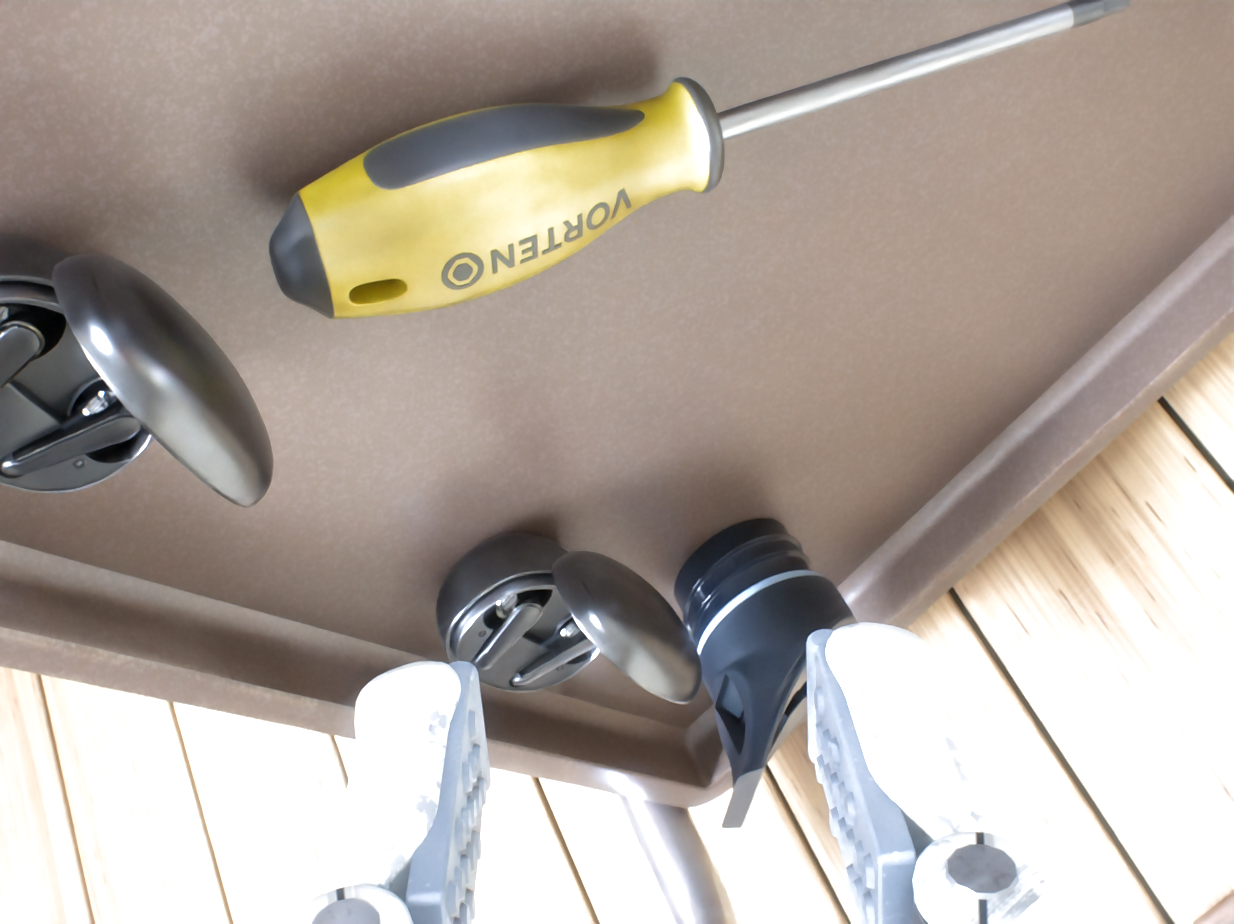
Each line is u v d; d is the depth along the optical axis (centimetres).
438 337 39.1
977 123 42.4
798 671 47.3
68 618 38.3
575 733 54.2
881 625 16.8
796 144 39.9
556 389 42.5
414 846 14.3
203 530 40.3
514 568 43.8
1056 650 58.4
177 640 41.0
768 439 48.6
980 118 42.3
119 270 28.9
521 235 32.8
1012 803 57.9
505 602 43.9
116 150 31.4
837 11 37.3
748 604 48.9
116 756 93.7
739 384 45.9
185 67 30.8
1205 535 56.0
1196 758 54.2
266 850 83.2
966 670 60.4
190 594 41.8
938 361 49.7
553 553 44.9
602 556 43.8
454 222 32.1
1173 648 55.7
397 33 32.4
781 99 35.8
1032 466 54.1
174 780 89.6
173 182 32.5
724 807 65.8
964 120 42.1
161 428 28.0
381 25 32.1
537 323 40.3
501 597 43.5
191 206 33.1
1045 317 50.6
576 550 48.2
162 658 40.0
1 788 100.6
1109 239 49.1
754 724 46.8
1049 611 59.0
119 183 32.0
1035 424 54.4
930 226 44.7
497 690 51.6
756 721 46.8
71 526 38.1
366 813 14.8
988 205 45.2
